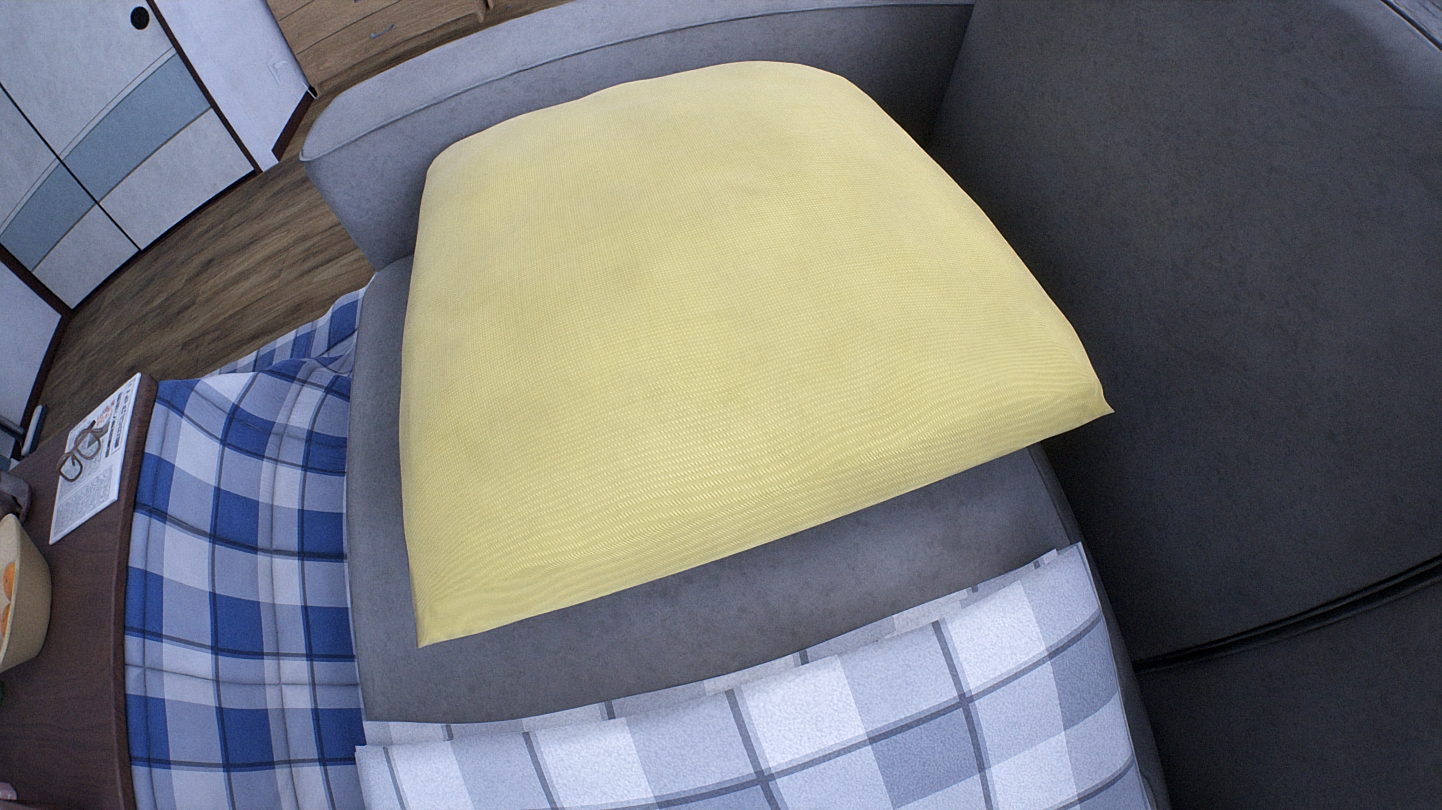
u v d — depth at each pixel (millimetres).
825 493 231
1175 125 240
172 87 932
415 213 463
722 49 425
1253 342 221
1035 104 360
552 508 207
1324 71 127
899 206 271
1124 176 294
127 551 331
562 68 398
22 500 311
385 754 223
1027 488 325
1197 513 284
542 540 206
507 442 212
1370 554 143
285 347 889
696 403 219
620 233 255
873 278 244
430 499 211
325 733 491
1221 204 224
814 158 282
